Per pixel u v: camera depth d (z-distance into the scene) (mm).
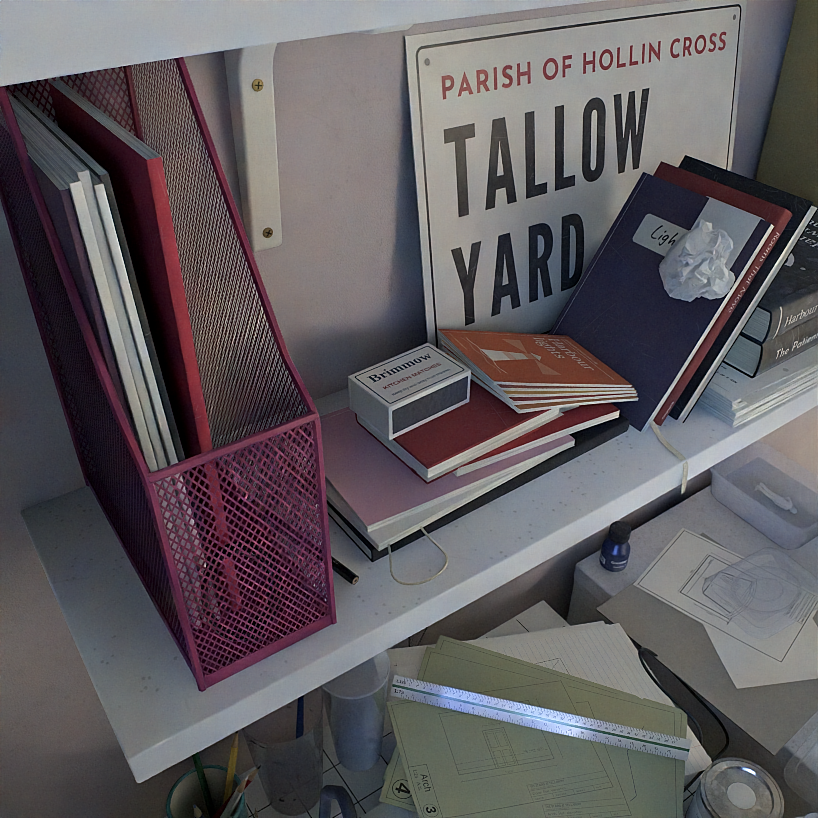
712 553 1131
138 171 370
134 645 515
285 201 617
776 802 769
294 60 565
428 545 588
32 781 769
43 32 251
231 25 284
